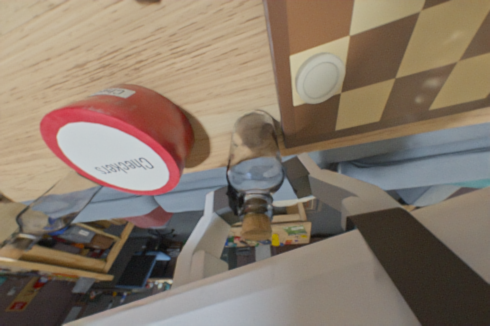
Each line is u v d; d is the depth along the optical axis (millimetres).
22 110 135
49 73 112
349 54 89
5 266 1113
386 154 314
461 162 278
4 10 88
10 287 2705
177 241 3378
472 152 278
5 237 1104
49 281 3144
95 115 82
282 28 82
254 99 122
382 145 300
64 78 114
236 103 125
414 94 105
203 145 159
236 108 128
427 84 100
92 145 98
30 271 1175
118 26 92
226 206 73
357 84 101
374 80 99
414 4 74
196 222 2560
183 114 131
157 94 117
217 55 101
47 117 83
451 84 99
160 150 99
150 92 114
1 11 88
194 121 138
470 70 93
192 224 2630
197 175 386
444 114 115
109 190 450
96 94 99
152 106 106
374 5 74
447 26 79
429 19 78
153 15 88
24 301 2812
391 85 101
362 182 53
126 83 116
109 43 98
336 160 335
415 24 79
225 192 81
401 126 137
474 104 109
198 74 110
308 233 1541
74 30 94
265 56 101
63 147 100
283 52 89
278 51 89
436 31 81
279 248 2641
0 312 2576
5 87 120
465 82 98
